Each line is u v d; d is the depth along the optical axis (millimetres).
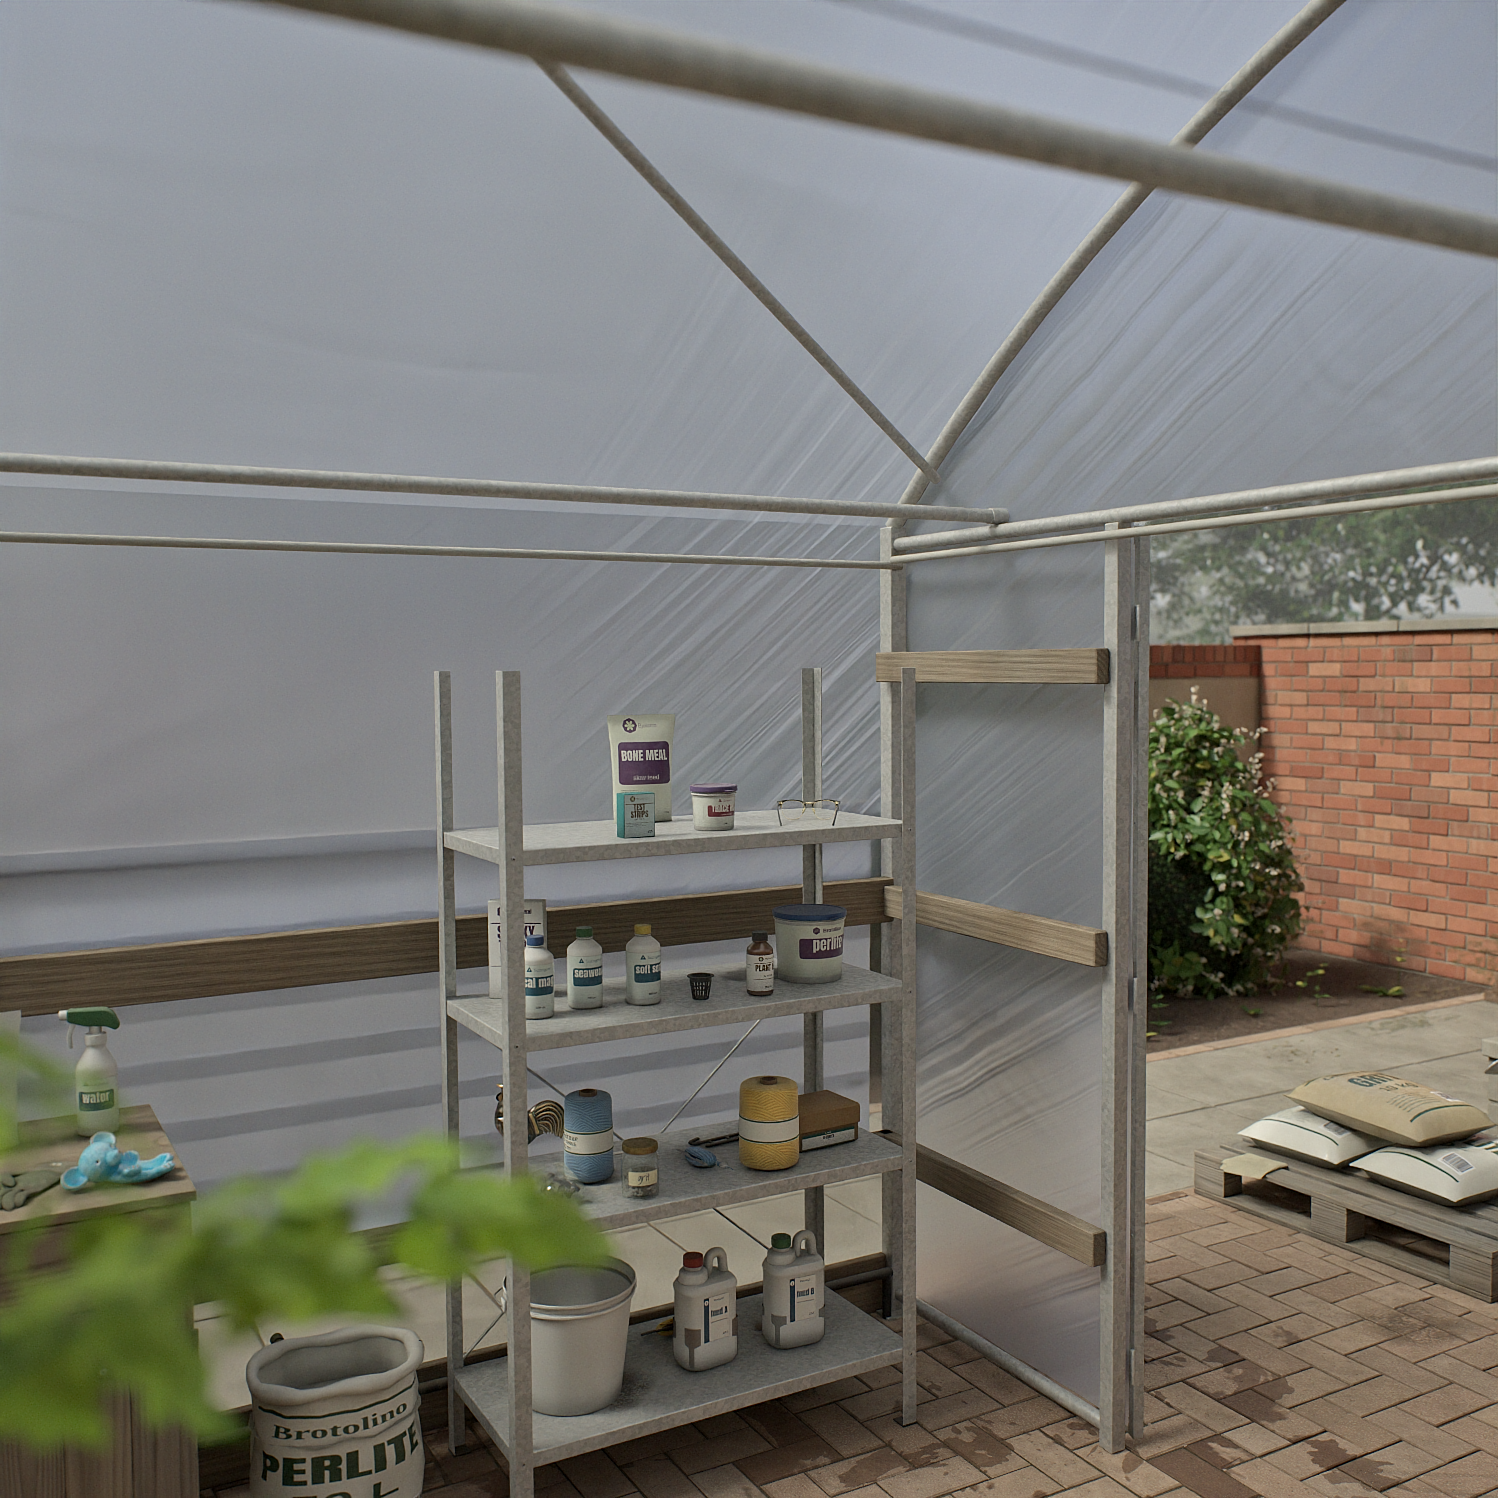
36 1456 2317
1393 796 8212
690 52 835
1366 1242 4307
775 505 3146
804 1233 3343
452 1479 3125
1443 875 7958
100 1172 2409
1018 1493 3049
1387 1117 4432
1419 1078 6064
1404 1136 4363
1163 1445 3234
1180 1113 5633
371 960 3164
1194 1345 3708
